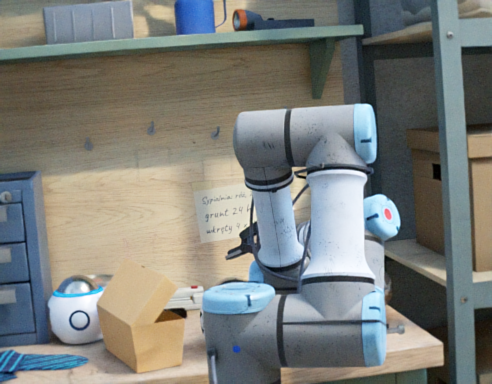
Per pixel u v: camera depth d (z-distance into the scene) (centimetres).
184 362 148.2
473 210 160.8
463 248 152.6
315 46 188.5
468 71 204.6
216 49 191.4
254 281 126.8
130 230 191.6
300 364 109.5
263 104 193.9
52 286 187.6
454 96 150.1
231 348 109.6
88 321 161.6
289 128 114.5
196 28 177.9
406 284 206.3
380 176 201.0
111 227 190.9
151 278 146.6
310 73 195.0
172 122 191.2
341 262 109.4
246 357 109.6
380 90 201.7
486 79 205.5
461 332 153.8
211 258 194.8
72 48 169.0
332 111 114.5
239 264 195.9
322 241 111.2
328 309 107.5
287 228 122.2
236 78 192.6
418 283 206.8
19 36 184.7
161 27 189.2
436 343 148.1
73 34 172.0
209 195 193.6
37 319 164.5
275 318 108.9
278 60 193.7
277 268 123.6
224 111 192.7
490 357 172.2
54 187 188.3
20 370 148.1
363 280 109.0
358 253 111.0
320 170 112.7
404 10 187.6
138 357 142.9
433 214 183.8
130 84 189.1
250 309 109.3
